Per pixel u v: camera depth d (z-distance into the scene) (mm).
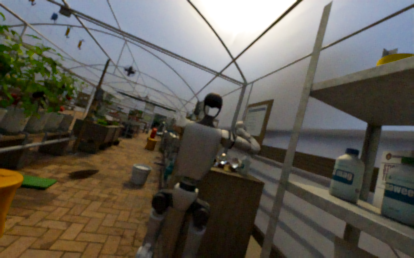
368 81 430
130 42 4752
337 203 399
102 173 2687
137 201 2134
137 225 1665
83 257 1149
